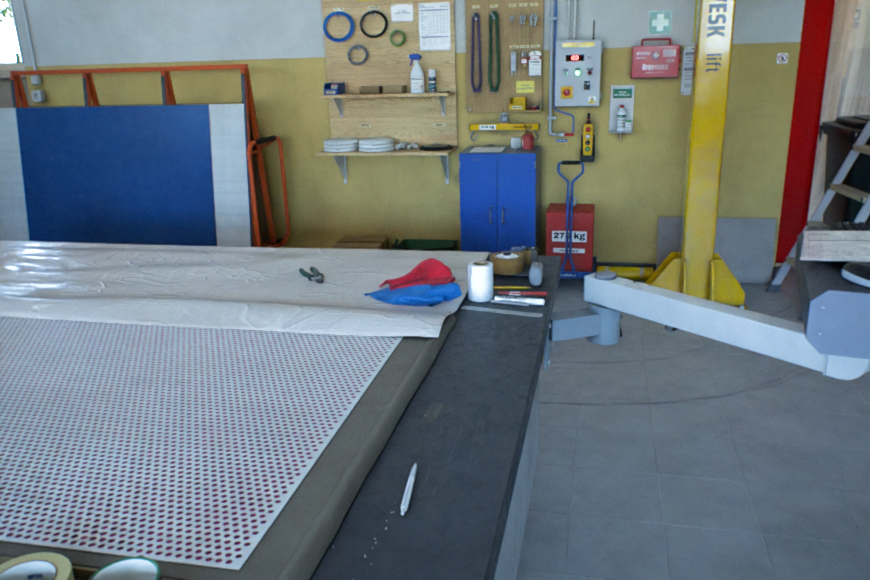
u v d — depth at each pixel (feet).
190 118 16.042
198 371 5.244
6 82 24.113
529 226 15.700
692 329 7.227
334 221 17.963
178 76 17.686
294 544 3.349
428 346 5.528
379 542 3.433
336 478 3.865
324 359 5.394
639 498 8.468
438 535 3.470
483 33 15.814
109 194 16.822
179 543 3.379
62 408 4.740
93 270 7.799
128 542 3.393
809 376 11.440
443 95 15.759
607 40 15.378
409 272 7.014
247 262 8.059
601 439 9.778
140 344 5.798
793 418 10.171
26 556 3.164
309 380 5.040
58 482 3.896
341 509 3.620
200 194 16.324
